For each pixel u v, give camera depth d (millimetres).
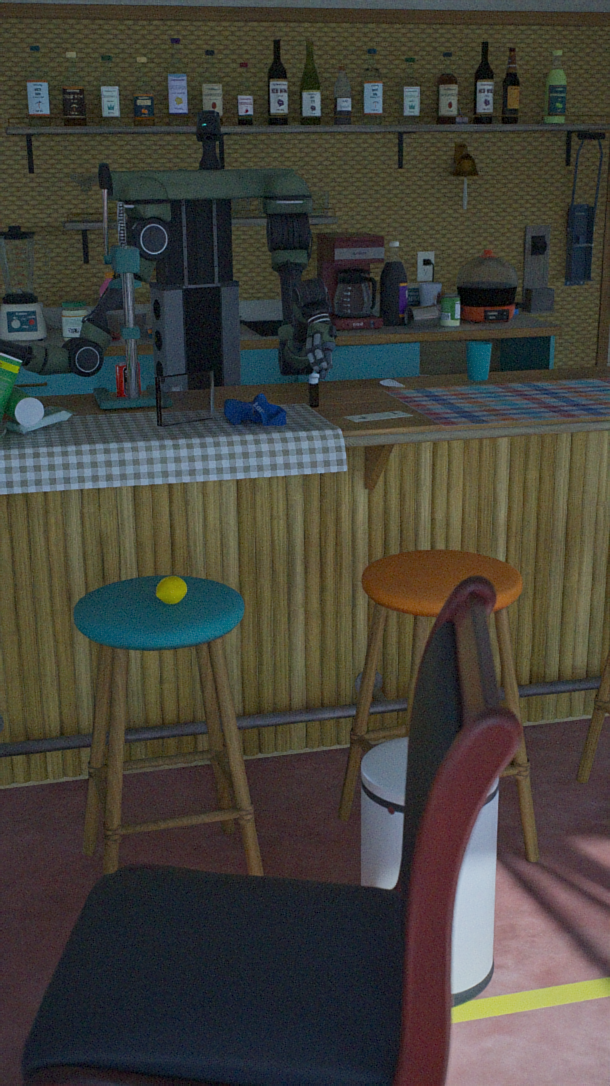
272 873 2767
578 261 5191
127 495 2995
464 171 4844
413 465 3147
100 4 4474
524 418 2967
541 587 3335
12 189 4594
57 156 4598
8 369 2801
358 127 4627
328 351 3245
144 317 3146
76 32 4492
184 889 1836
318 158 4822
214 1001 1592
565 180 5081
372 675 2840
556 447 3236
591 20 4905
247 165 4767
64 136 4584
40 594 3014
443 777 1347
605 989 2372
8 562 2974
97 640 2434
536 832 2790
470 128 4726
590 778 3171
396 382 3430
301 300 3257
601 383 3403
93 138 4609
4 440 2794
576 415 2994
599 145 4986
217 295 3752
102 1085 1497
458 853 1371
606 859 2808
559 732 3424
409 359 4592
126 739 2988
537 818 2984
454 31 4805
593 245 5105
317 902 1812
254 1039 1538
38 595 3014
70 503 2967
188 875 1884
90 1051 1528
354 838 2905
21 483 2677
